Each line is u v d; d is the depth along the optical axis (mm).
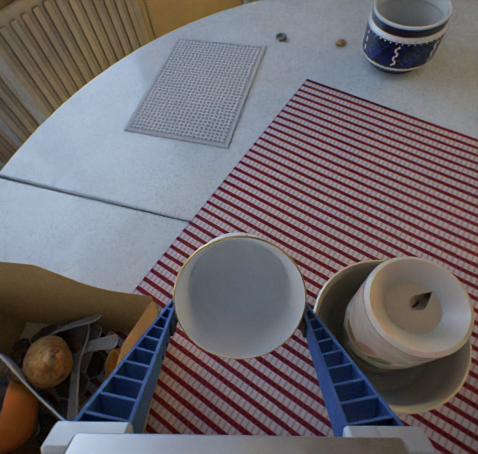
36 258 508
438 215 483
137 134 611
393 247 467
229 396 397
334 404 131
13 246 522
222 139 583
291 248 479
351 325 332
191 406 395
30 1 1016
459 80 604
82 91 679
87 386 395
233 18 751
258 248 224
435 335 276
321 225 492
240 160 560
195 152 579
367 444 93
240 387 401
